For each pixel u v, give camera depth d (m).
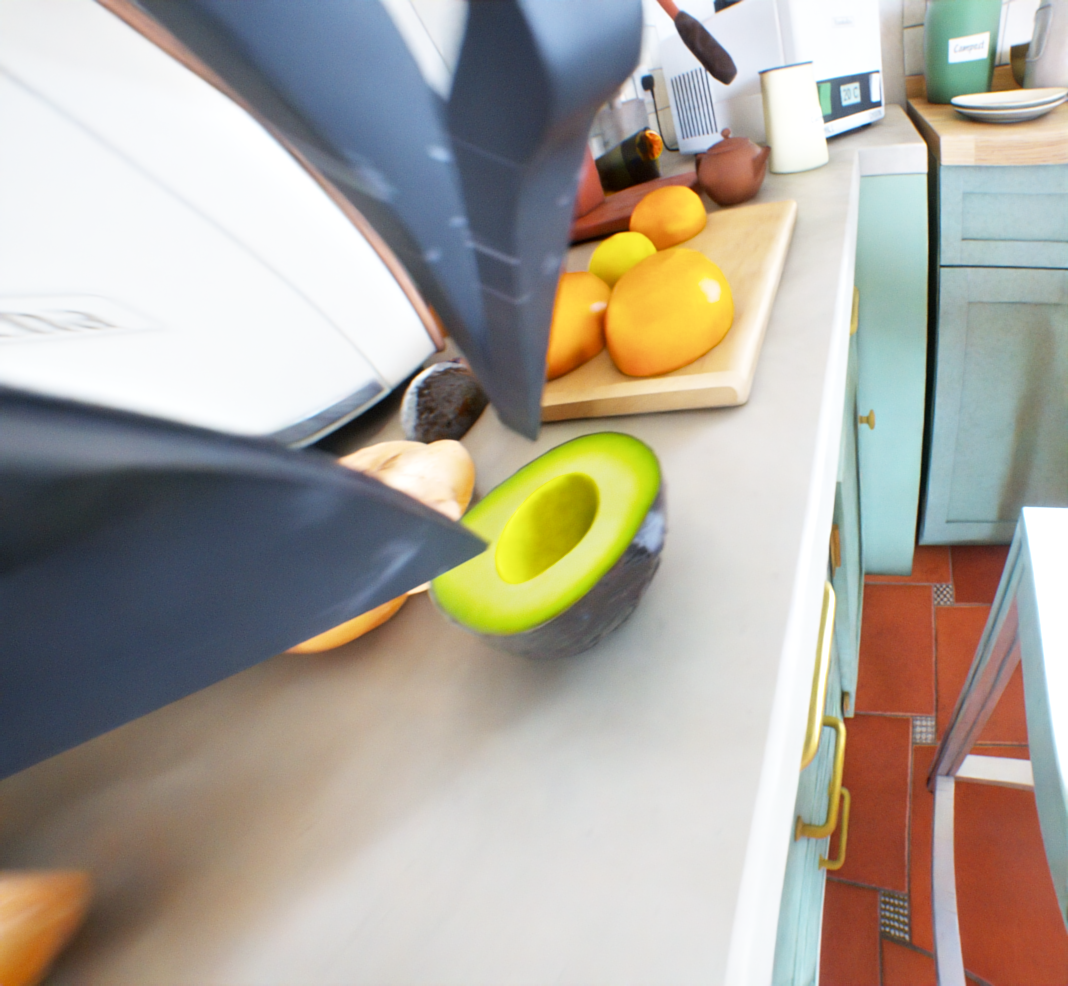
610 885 0.083
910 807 0.761
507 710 0.117
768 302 0.244
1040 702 0.245
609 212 0.501
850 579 0.598
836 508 0.477
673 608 0.135
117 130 0.218
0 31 0.211
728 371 0.191
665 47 0.694
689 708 0.112
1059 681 0.238
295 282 0.248
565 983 0.075
